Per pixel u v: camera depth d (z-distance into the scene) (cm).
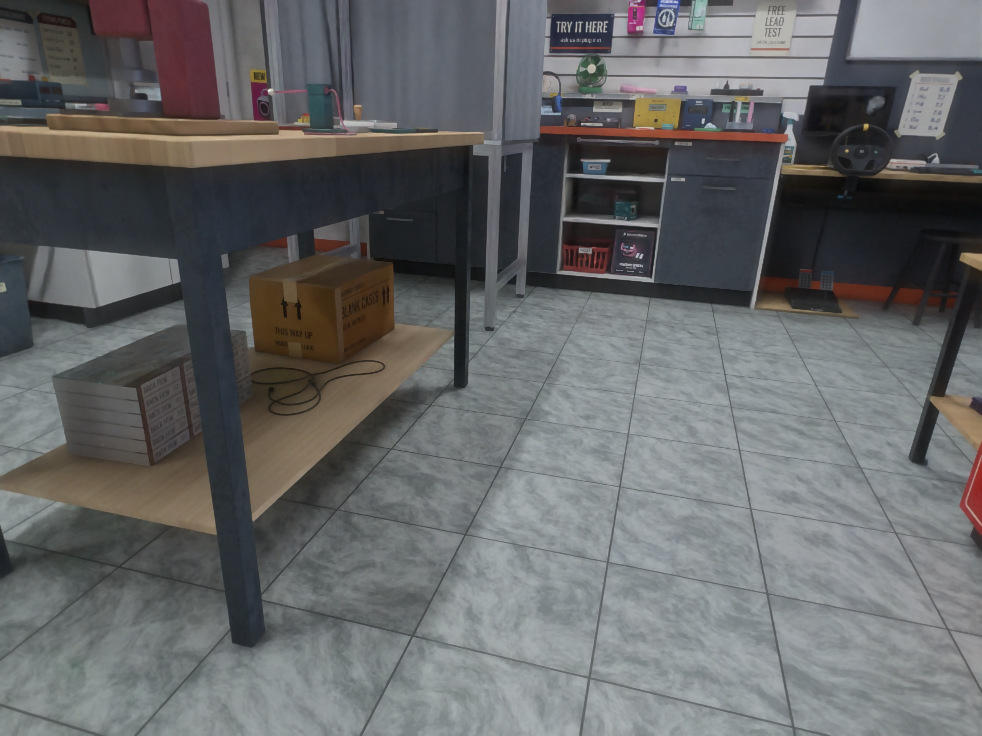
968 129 338.7
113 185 93.2
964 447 203.8
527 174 335.1
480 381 242.0
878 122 336.6
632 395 234.2
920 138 345.4
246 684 110.5
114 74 101.4
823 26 340.1
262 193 106.6
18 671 111.8
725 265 348.0
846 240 371.2
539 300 355.3
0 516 153.4
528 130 308.2
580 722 105.6
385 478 174.7
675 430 208.3
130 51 101.6
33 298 286.7
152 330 285.3
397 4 329.9
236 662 114.9
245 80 434.5
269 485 129.2
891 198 349.7
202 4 98.8
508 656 118.1
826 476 183.7
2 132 90.4
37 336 273.0
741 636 124.7
